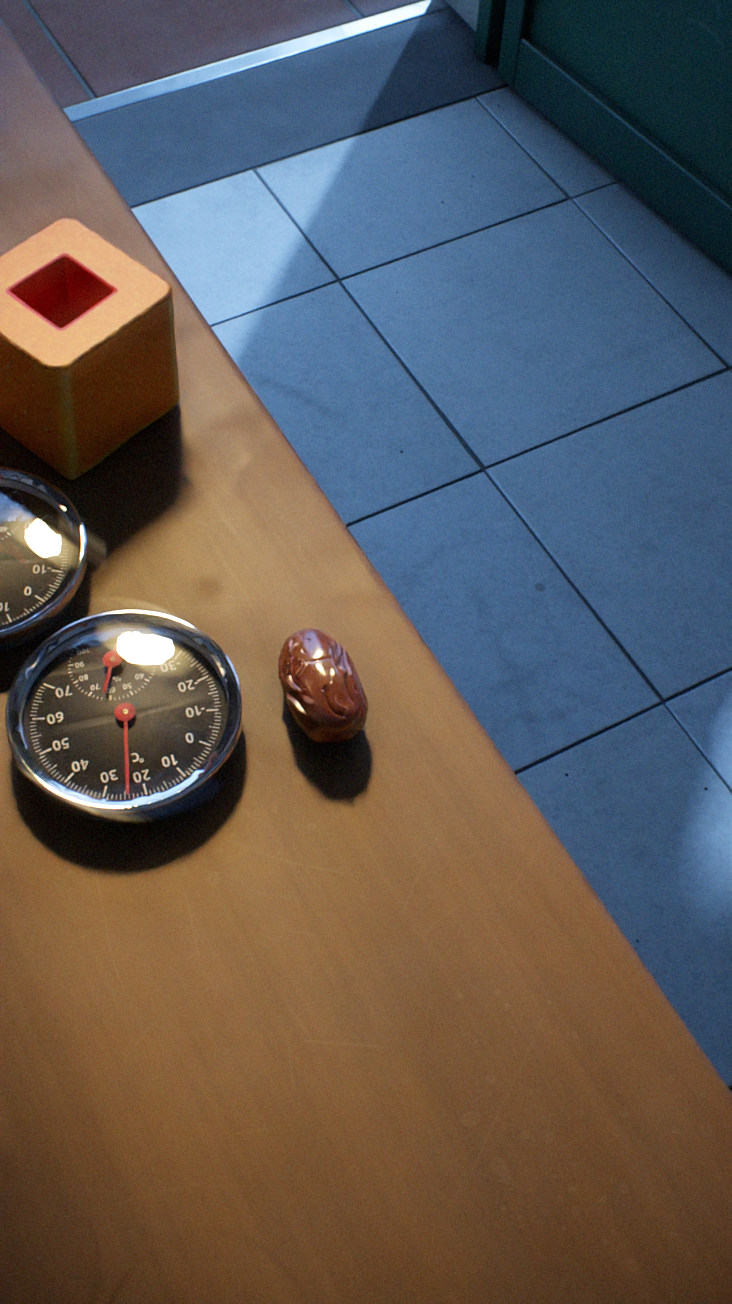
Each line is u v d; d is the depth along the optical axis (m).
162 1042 0.430
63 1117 0.417
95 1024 0.432
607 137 1.856
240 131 1.933
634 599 1.510
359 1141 0.415
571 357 1.707
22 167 0.655
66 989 0.438
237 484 0.552
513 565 1.531
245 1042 0.430
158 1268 0.394
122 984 0.440
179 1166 0.410
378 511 1.570
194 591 0.523
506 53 1.952
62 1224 0.400
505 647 1.472
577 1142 0.416
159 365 0.546
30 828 0.468
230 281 1.769
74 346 0.509
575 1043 0.432
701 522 1.570
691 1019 1.256
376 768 0.483
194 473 0.555
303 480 0.554
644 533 1.560
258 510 0.545
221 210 1.843
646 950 1.291
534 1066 0.428
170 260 1.788
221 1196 0.405
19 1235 0.399
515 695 1.440
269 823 0.471
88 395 0.523
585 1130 0.418
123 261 0.535
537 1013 0.437
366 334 1.722
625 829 1.359
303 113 1.958
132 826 0.470
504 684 1.447
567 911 0.456
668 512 1.577
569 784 1.385
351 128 1.942
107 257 0.536
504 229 1.833
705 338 1.729
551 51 1.892
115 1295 0.390
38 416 0.531
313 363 1.693
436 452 1.619
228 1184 0.407
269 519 0.543
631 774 1.392
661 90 1.753
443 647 1.471
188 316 0.603
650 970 1.281
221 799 0.476
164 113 1.952
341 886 0.459
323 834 0.469
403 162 1.904
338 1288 0.393
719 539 1.557
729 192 1.734
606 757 1.402
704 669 1.462
